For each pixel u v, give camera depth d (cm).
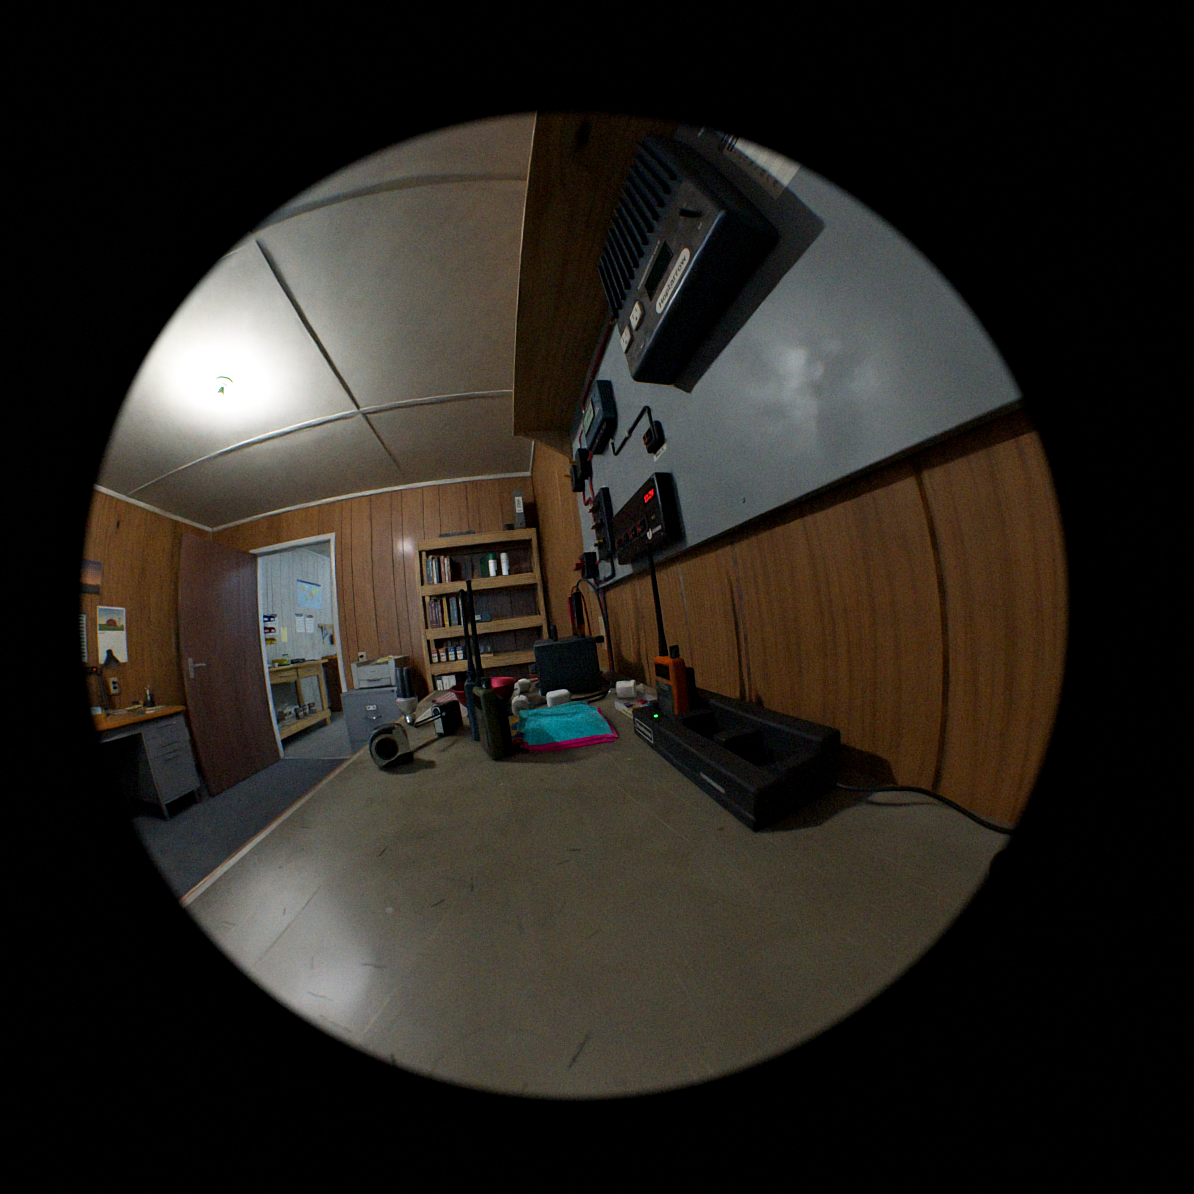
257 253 44.0
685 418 42.0
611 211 34.0
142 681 127.4
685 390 40.3
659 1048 5.9
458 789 33.5
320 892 14.8
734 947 10.5
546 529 228.7
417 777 36.8
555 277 49.1
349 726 195.6
